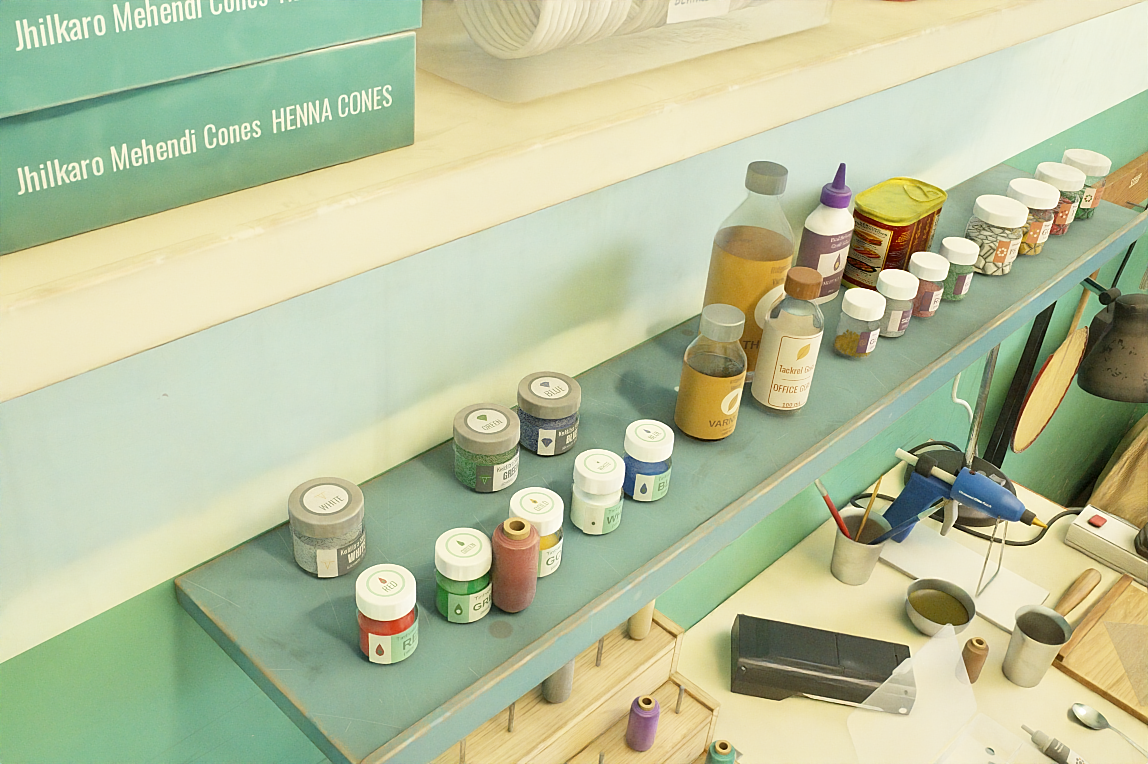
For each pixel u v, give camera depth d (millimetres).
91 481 571
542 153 431
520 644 621
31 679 597
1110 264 1976
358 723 566
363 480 730
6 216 331
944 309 1002
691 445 794
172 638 663
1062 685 1217
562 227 767
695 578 1204
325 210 365
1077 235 1171
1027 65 1268
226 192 384
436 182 396
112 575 608
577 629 630
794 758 1107
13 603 567
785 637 1185
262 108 379
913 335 956
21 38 306
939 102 1133
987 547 1409
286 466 672
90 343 321
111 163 348
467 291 724
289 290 368
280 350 628
